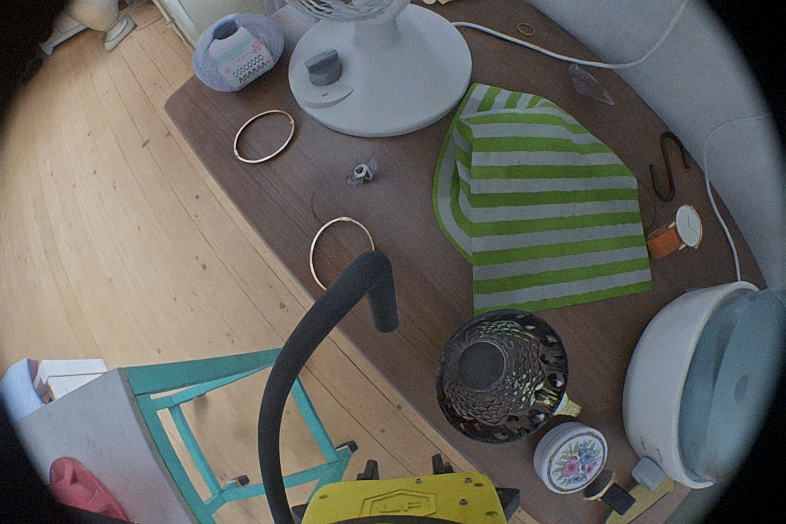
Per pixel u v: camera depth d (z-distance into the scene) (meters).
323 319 0.076
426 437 1.068
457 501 0.152
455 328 0.302
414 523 0.079
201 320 1.161
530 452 0.279
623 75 0.355
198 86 0.358
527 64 0.343
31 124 1.439
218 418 1.101
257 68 0.320
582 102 0.333
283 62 0.355
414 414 1.083
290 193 0.328
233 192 0.331
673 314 0.243
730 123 0.232
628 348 0.290
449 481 0.179
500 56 0.345
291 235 0.321
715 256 0.297
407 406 1.089
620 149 0.322
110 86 1.392
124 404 0.308
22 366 0.679
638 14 0.261
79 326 1.179
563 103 0.333
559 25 0.353
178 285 1.185
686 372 0.192
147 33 1.444
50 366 0.818
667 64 0.280
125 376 0.325
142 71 1.385
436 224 0.317
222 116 0.347
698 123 0.296
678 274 0.297
